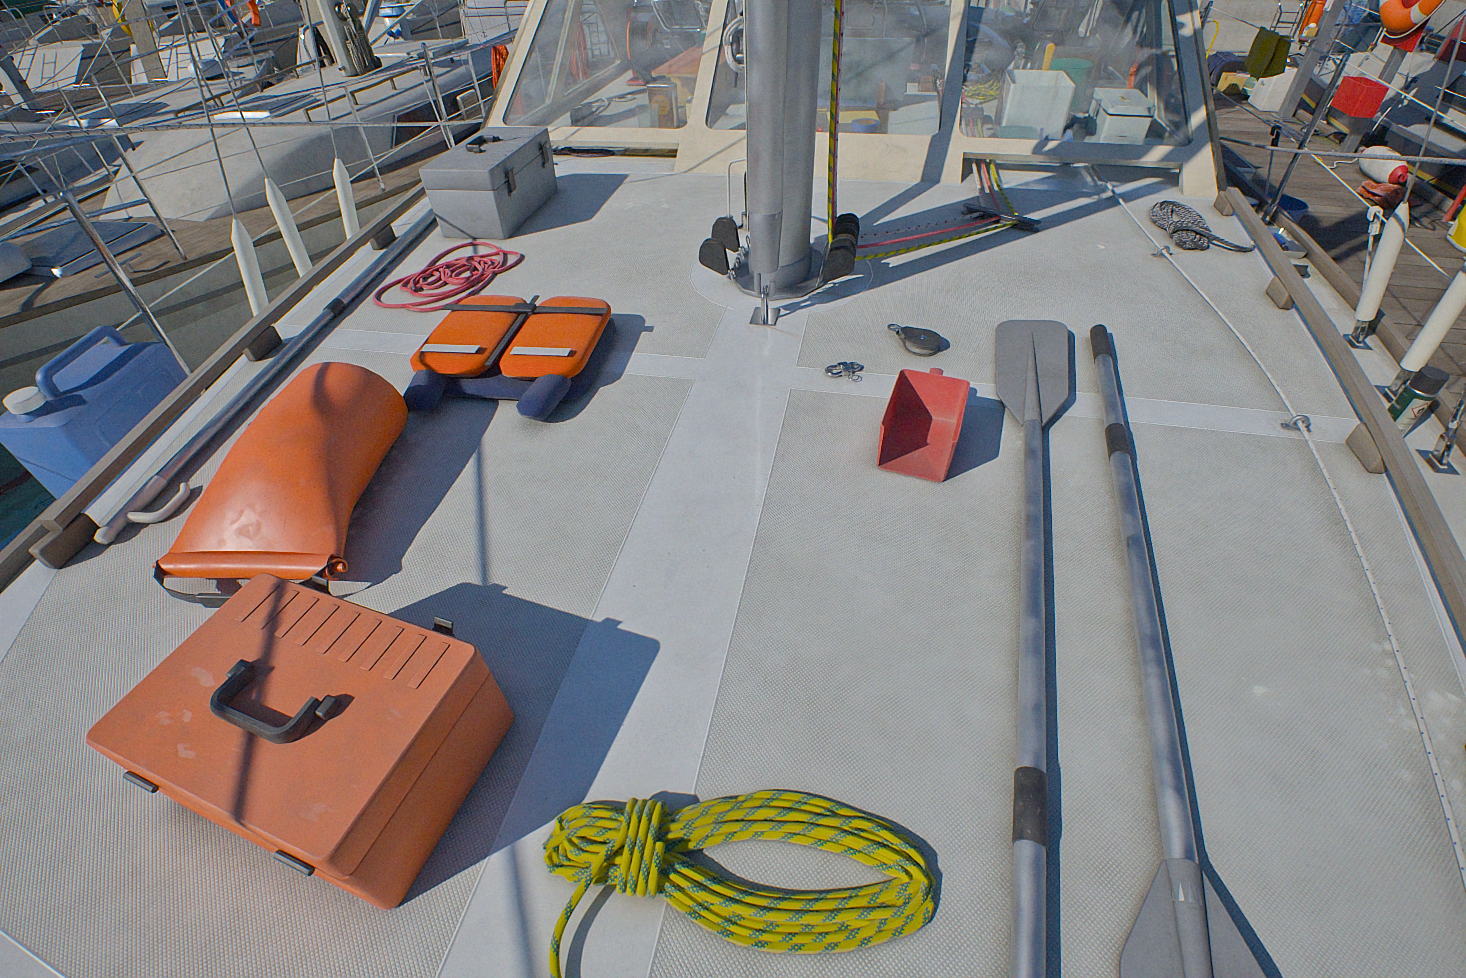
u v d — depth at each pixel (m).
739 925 0.623
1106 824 0.687
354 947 0.624
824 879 0.660
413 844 0.652
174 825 0.712
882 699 0.805
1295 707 0.774
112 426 1.389
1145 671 0.794
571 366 1.268
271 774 0.598
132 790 0.742
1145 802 0.702
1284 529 0.986
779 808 0.700
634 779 0.741
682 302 1.583
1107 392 1.212
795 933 0.617
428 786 0.657
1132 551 0.929
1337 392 1.242
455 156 1.877
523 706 0.812
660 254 1.795
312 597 0.751
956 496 1.063
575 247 1.850
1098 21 3.261
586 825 0.691
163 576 0.931
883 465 1.118
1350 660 0.817
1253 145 2.361
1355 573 0.919
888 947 0.614
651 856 0.649
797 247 1.559
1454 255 3.448
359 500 1.100
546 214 2.049
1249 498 1.038
